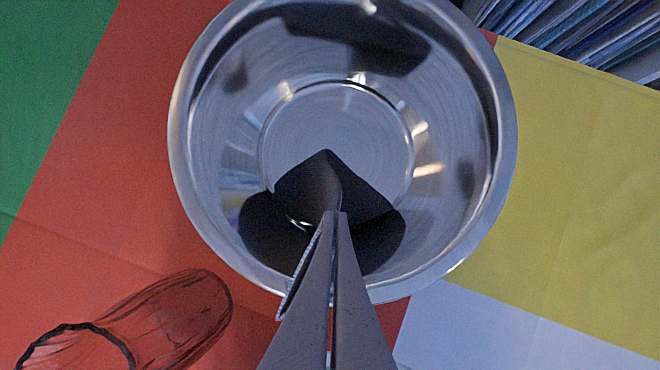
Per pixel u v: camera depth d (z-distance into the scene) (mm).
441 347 402
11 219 417
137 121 432
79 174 423
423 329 404
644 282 412
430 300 408
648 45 811
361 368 98
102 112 433
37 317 403
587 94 439
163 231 416
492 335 404
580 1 755
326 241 160
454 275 412
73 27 446
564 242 417
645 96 439
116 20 447
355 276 137
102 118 432
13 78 437
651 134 433
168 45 444
